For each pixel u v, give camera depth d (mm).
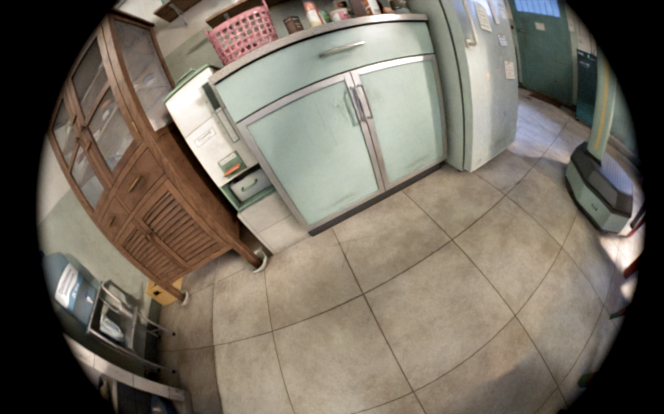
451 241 653
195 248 685
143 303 721
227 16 417
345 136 643
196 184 621
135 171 397
